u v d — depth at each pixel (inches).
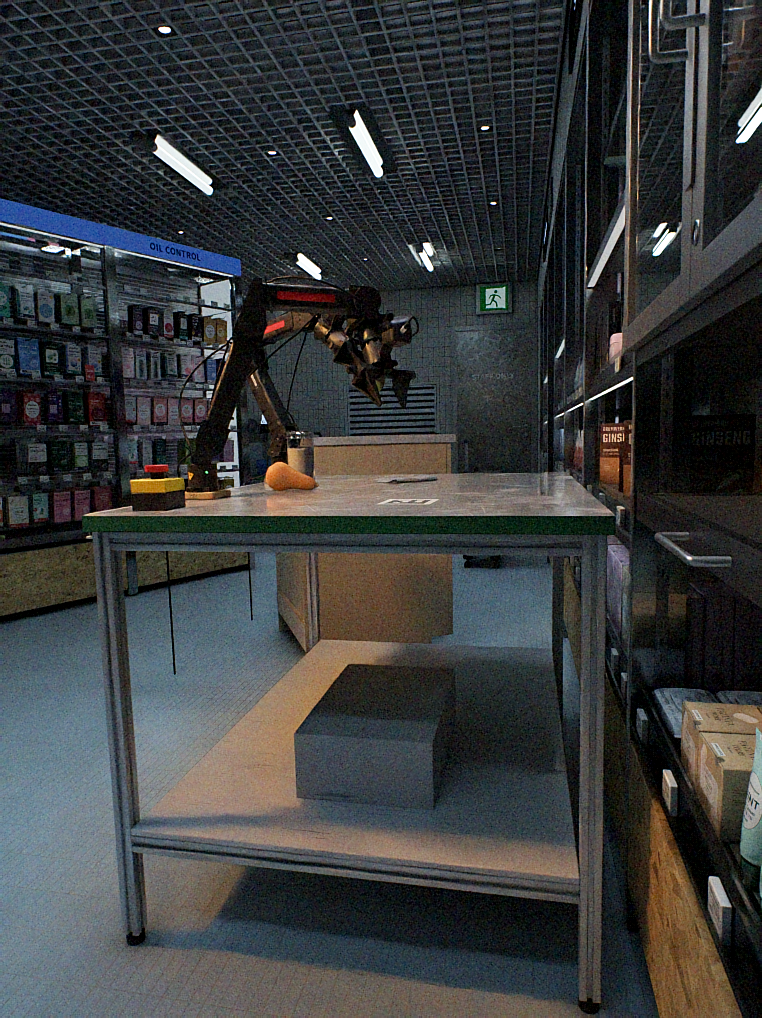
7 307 134.03
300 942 47.23
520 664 77.41
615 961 44.84
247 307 53.36
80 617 138.51
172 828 46.10
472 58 114.29
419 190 172.17
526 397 279.77
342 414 295.54
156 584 169.33
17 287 134.85
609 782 56.76
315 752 48.86
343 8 98.75
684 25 24.45
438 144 145.06
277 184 166.13
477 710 64.70
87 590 147.62
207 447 53.90
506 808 47.56
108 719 45.45
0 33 102.92
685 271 27.16
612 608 63.86
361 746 48.05
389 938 47.40
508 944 46.57
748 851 26.41
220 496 55.02
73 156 148.11
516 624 125.47
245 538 41.78
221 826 46.20
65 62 111.67
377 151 147.23
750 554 22.30
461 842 43.70
